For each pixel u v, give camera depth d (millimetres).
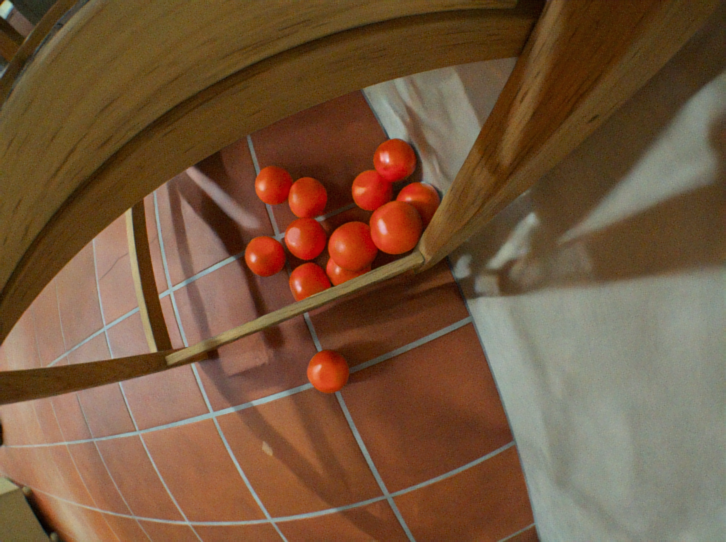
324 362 395
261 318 345
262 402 448
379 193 424
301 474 427
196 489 424
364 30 52
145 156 54
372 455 429
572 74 52
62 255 61
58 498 398
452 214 195
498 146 106
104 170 50
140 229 391
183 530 406
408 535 403
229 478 428
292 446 435
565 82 56
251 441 438
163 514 412
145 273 377
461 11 52
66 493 405
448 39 57
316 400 445
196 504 418
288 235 419
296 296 412
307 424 440
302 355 455
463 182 156
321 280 412
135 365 279
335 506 417
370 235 361
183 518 412
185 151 61
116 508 409
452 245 267
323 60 53
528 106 77
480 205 147
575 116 62
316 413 442
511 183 116
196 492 423
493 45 62
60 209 50
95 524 391
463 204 169
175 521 411
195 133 57
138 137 51
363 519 411
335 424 439
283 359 455
